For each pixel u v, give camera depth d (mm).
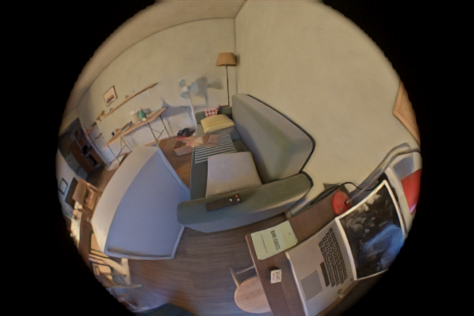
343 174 317
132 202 342
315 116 418
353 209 160
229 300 339
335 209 248
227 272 566
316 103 378
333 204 266
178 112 1715
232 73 1435
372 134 140
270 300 92
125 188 307
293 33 199
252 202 463
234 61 1049
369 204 109
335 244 158
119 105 849
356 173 243
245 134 991
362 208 130
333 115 307
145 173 445
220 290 421
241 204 457
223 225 555
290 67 416
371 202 104
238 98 1022
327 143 391
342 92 208
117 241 164
